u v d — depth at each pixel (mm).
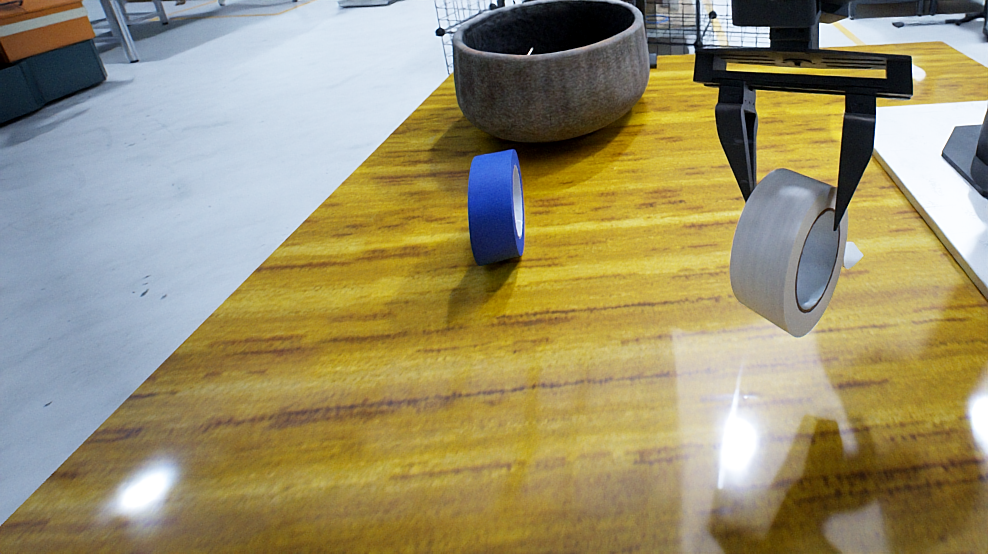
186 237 1763
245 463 345
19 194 2047
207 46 3868
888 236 536
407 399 384
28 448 1110
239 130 2523
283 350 427
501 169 498
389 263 521
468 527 307
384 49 3666
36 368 1296
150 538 306
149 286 1551
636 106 853
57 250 1720
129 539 306
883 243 526
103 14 4972
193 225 1825
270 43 3891
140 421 374
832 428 354
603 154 710
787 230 279
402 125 813
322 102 2814
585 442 351
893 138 700
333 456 347
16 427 1154
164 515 317
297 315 461
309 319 457
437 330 441
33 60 2806
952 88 882
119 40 3496
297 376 404
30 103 2741
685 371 398
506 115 670
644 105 855
